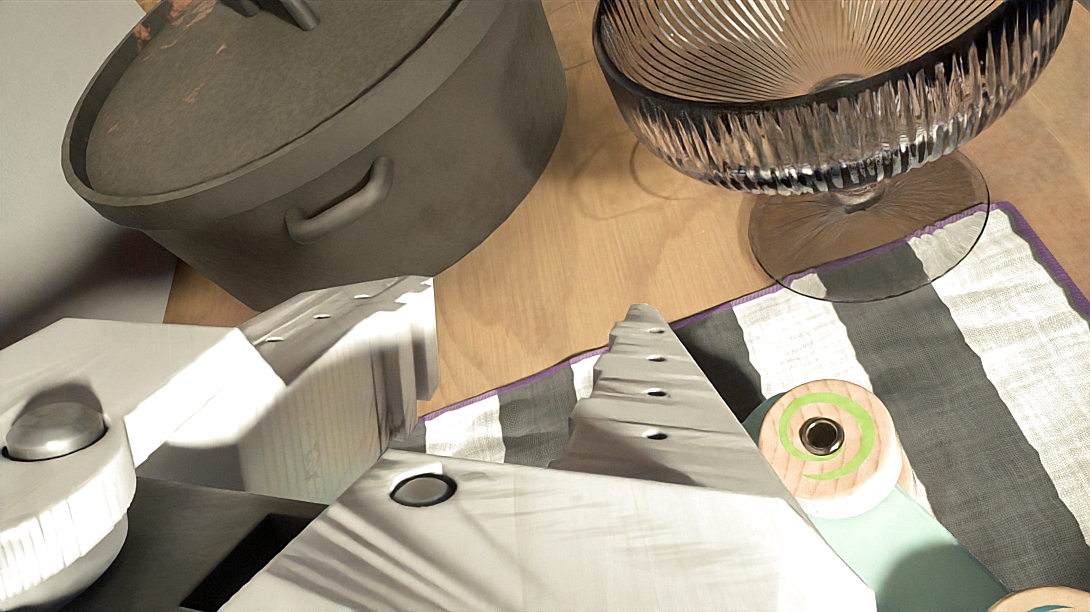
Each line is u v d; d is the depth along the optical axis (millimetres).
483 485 56
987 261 327
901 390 309
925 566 240
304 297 118
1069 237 320
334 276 408
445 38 351
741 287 368
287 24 428
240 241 385
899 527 249
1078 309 301
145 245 546
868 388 315
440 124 373
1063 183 335
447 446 378
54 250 469
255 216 369
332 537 51
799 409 265
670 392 86
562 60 529
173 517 60
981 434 288
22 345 71
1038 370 294
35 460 53
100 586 53
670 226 407
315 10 425
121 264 517
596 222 429
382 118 348
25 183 467
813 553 51
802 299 350
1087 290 305
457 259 424
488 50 380
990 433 287
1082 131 346
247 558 58
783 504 53
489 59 382
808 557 50
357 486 56
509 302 419
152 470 76
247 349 75
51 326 74
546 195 457
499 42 386
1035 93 368
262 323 105
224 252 396
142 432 60
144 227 381
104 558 54
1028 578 257
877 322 330
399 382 113
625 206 427
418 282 126
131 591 53
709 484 67
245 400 75
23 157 473
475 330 417
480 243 426
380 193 346
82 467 52
